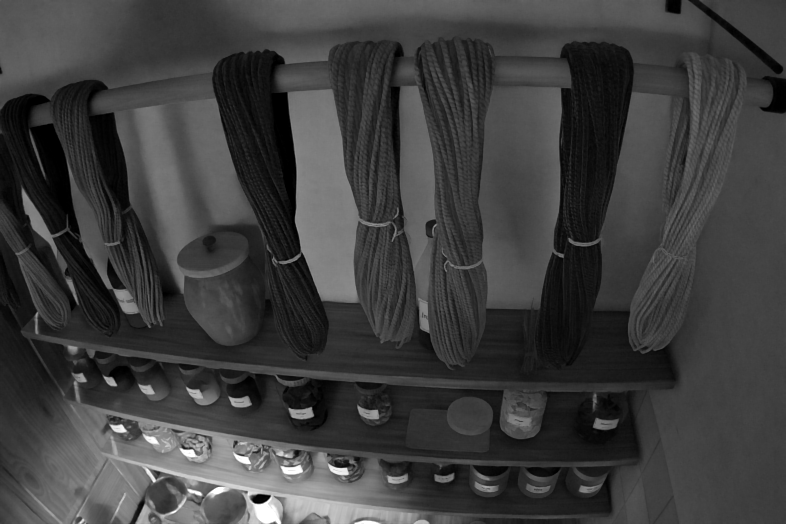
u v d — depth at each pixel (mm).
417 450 1125
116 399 1286
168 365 1406
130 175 1056
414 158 944
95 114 569
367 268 633
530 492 1251
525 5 753
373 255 615
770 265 571
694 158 466
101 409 1257
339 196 1014
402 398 1266
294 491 1334
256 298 1017
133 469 1740
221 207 1071
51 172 665
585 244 554
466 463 1102
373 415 1159
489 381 934
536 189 942
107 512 1538
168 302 1209
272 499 1563
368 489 1333
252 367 1013
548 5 746
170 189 1063
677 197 511
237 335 1034
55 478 1306
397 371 973
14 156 591
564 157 551
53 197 649
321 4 799
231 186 1037
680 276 581
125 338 1094
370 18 804
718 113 431
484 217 993
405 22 801
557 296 623
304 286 668
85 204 1125
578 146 484
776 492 489
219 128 962
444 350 686
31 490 1195
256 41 851
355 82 481
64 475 1351
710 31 707
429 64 464
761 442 545
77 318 1167
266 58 501
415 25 801
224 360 1022
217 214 1083
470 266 598
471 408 1198
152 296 722
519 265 1045
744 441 592
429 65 464
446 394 1267
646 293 602
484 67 463
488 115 875
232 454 1448
